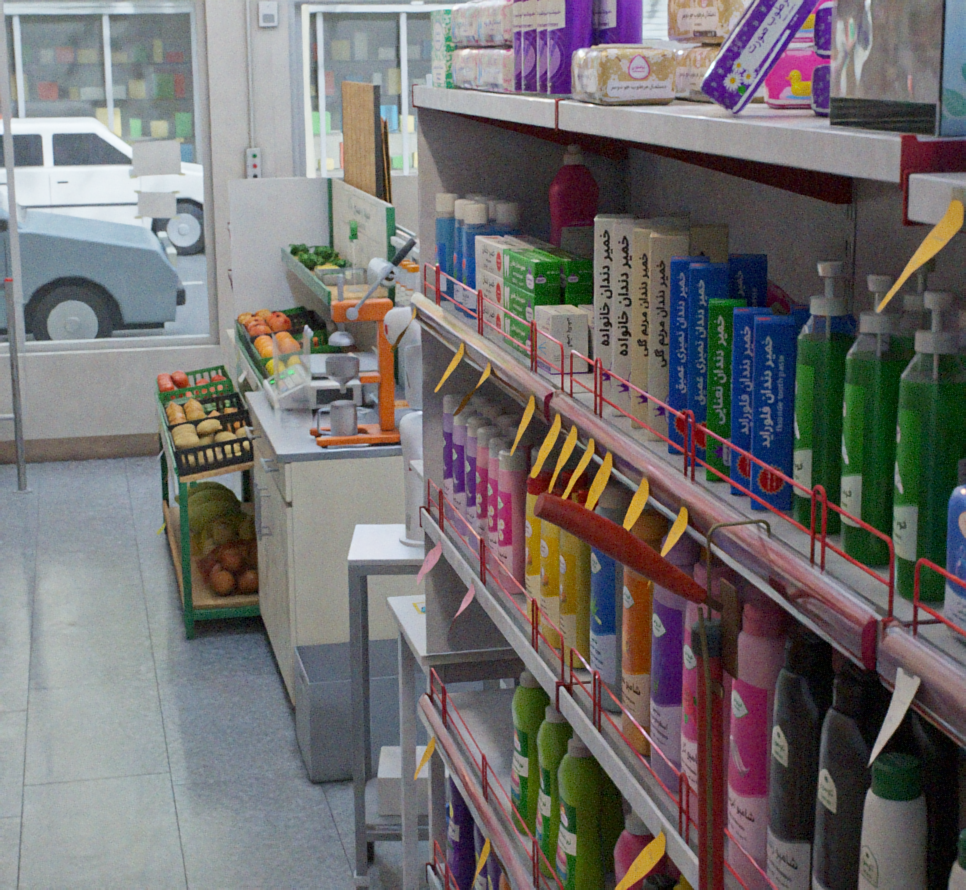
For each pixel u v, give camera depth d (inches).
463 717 132.96
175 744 215.99
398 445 214.15
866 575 61.40
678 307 78.39
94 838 190.54
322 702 202.13
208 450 255.72
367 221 268.59
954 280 84.41
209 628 258.84
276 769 208.21
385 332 162.64
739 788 73.13
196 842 189.33
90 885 179.86
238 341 299.93
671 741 82.51
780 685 68.20
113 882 180.45
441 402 134.02
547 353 99.23
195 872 182.46
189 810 197.27
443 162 130.37
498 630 138.71
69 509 326.37
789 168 93.76
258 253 305.08
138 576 284.64
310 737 202.67
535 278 102.00
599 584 92.27
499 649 139.44
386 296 251.17
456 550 123.12
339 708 202.71
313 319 292.49
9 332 332.62
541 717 111.34
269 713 225.67
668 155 92.21
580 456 137.25
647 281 83.61
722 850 68.74
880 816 60.08
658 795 82.73
